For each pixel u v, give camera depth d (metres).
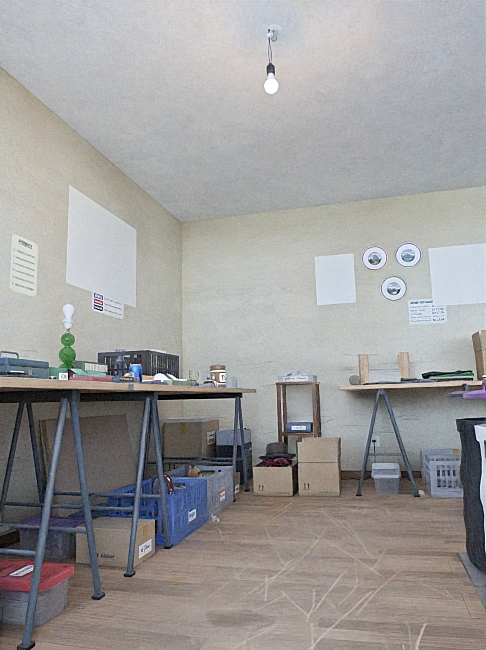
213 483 2.911
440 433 4.001
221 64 2.565
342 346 4.306
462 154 3.599
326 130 3.243
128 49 2.429
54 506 2.107
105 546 2.067
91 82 2.677
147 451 3.581
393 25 2.304
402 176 3.958
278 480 3.449
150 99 2.854
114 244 3.563
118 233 3.630
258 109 2.986
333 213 4.488
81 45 2.387
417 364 4.121
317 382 3.992
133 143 3.346
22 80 2.634
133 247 3.849
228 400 4.510
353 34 2.363
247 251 4.658
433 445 4.003
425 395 4.072
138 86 2.728
